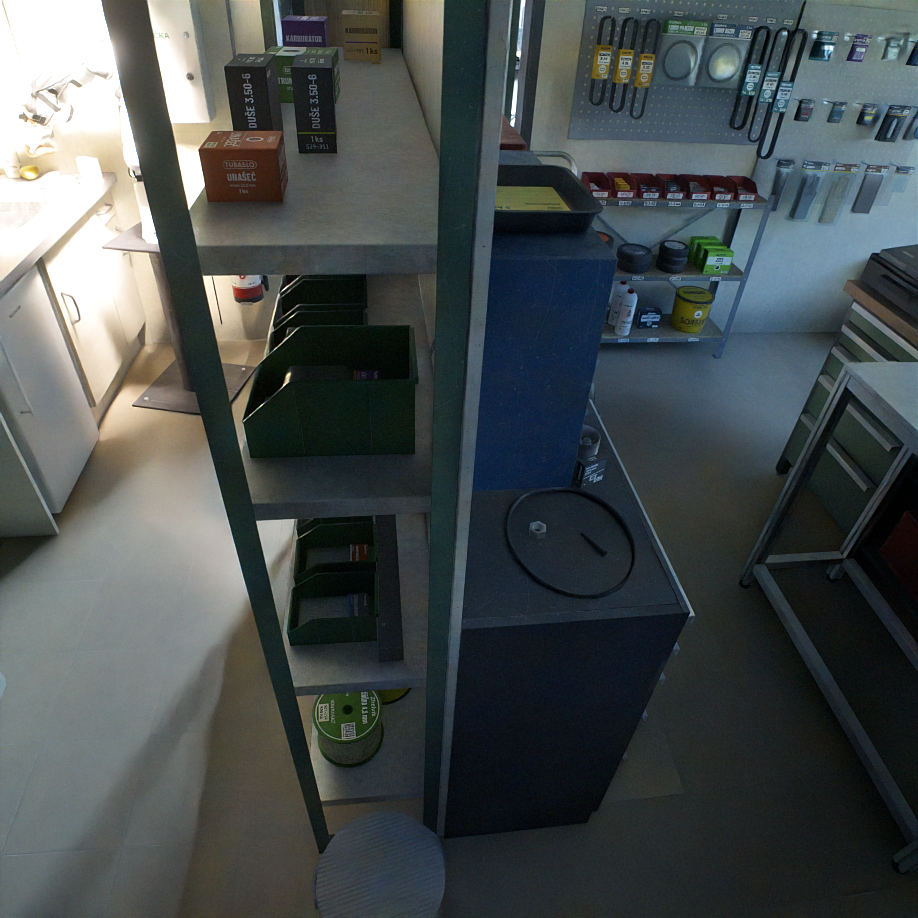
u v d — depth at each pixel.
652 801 1.717
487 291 0.663
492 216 0.613
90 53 2.190
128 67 0.498
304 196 0.722
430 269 0.642
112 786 1.680
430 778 1.378
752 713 1.930
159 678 1.935
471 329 0.689
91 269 2.726
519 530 1.217
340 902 1.270
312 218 0.667
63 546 2.324
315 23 1.341
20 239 2.247
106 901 1.472
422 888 1.297
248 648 2.033
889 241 3.595
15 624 2.054
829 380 2.406
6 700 1.849
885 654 2.112
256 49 2.675
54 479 2.356
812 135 3.144
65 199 2.592
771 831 1.664
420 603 1.246
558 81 2.889
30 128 2.508
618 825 1.665
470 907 1.505
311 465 0.879
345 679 1.111
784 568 2.398
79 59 2.277
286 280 1.293
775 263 3.609
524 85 2.882
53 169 2.873
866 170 3.167
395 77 1.379
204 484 2.619
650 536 1.219
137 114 0.520
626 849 1.620
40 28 2.527
